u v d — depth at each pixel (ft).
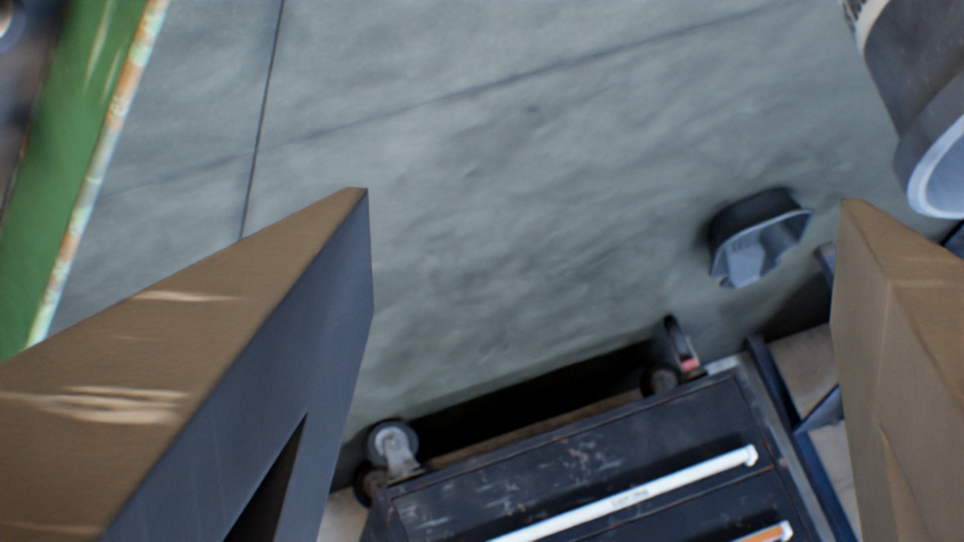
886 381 0.412
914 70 5.792
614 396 17.382
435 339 13.936
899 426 0.400
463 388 15.317
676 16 10.518
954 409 0.355
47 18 2.475
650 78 11.158
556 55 10.378
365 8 9.075
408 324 13.409
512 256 12.983
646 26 10.486
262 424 0.393
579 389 16.700
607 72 10.844
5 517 0.312
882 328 0.415
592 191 12.461
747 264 14.704
